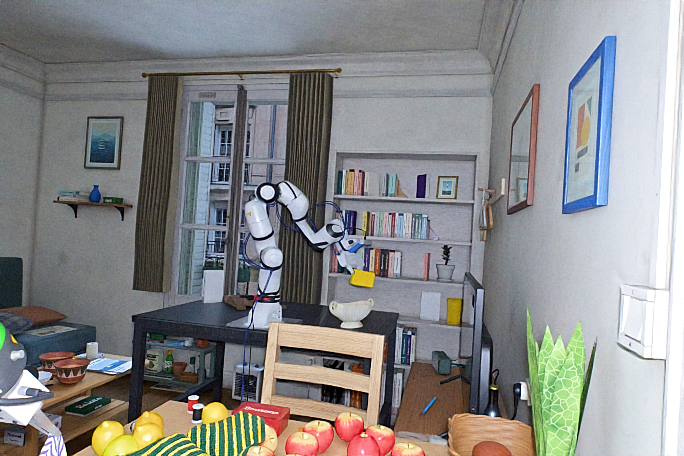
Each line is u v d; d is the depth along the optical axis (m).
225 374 3.530
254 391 3.241
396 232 3.125
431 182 3.195
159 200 3.543
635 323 0.564
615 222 0.731
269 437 1.020
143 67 3.715
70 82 3.955
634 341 0.560
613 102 0.773
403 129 3.279
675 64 0.558
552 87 1.260
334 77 3.410
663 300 0.527
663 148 0.559
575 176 0.929
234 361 3.528
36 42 3.430
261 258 2.207
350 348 1.471
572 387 0.692
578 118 0.932
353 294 3.300
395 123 3.293
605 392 0.730
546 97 1.334
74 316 3.880
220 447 0.964
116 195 3.819
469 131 3.172
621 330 0.601
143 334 2.291
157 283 3.508
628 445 0.632
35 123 3.954
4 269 3.528
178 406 1.284
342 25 2.841
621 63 0.746
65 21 3.035
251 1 2.616
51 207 3.968
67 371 2.274
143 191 3.569
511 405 1.624
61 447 0.658
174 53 3.475
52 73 3.955
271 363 1.518
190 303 2.751
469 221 3.128
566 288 0.996
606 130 0.774
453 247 3.147
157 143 3.573
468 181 3.137
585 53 0.958
